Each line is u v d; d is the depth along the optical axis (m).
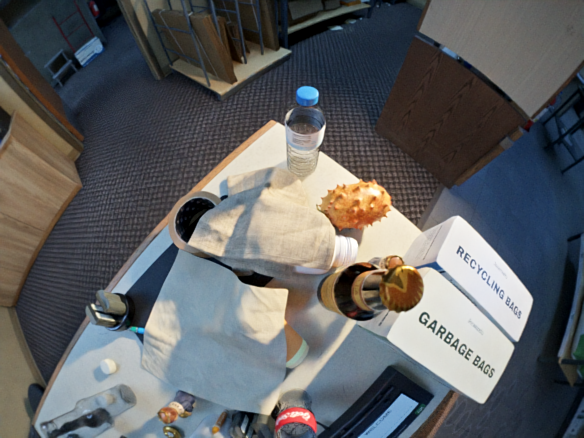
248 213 0.329
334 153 1.313
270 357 0.264
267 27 1.317
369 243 0.369
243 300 0.262
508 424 0.648
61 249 1.080
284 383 0.294
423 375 0.291
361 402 0.266
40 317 0.886
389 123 1.243
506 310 0.211
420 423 0.255
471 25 0.467
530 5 0.202
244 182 0.397
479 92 0.671
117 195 1.218
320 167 0.414
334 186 0.402
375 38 1.842
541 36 0.259
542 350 0.834
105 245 1.108
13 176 0.624
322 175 0.409
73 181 1.127
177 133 1.367
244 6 1.196
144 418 0.249
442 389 0.277
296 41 1.748
